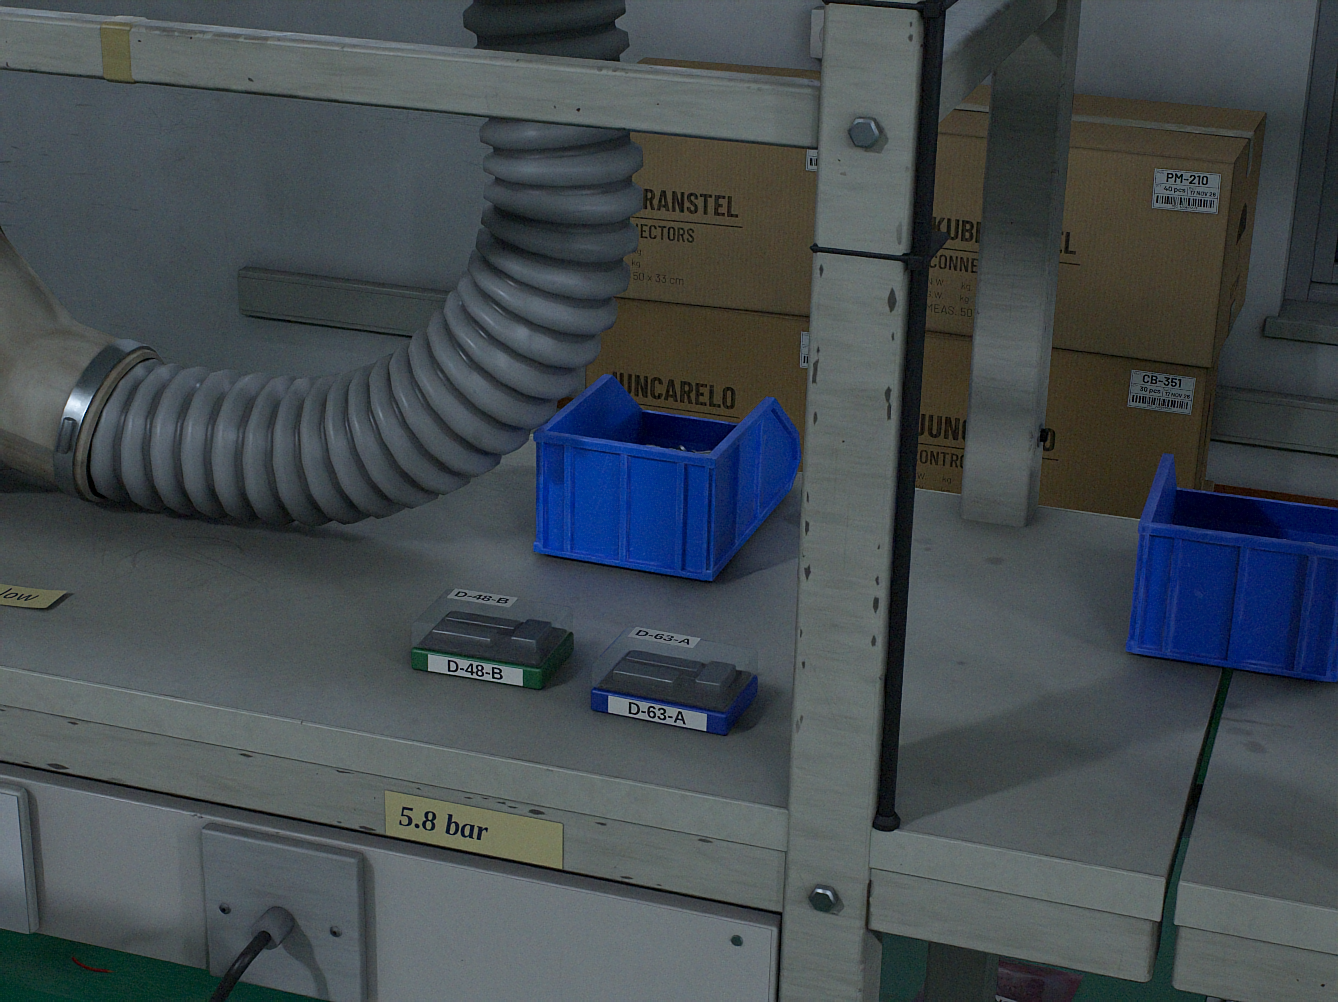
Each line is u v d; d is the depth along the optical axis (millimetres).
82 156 4726
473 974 1139
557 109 981
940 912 1048
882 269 949
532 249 1195
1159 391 3746
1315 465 4144
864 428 975
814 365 972
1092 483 3834
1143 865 1017
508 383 1224
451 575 1287
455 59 989
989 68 1094
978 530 1362
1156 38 3975
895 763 1031
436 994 1151
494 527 1351
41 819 1193
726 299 3923
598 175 1184
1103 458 3813
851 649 1013
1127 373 3752
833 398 975
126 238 4760
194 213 4689
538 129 1175
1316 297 4161
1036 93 1278
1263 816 1059
